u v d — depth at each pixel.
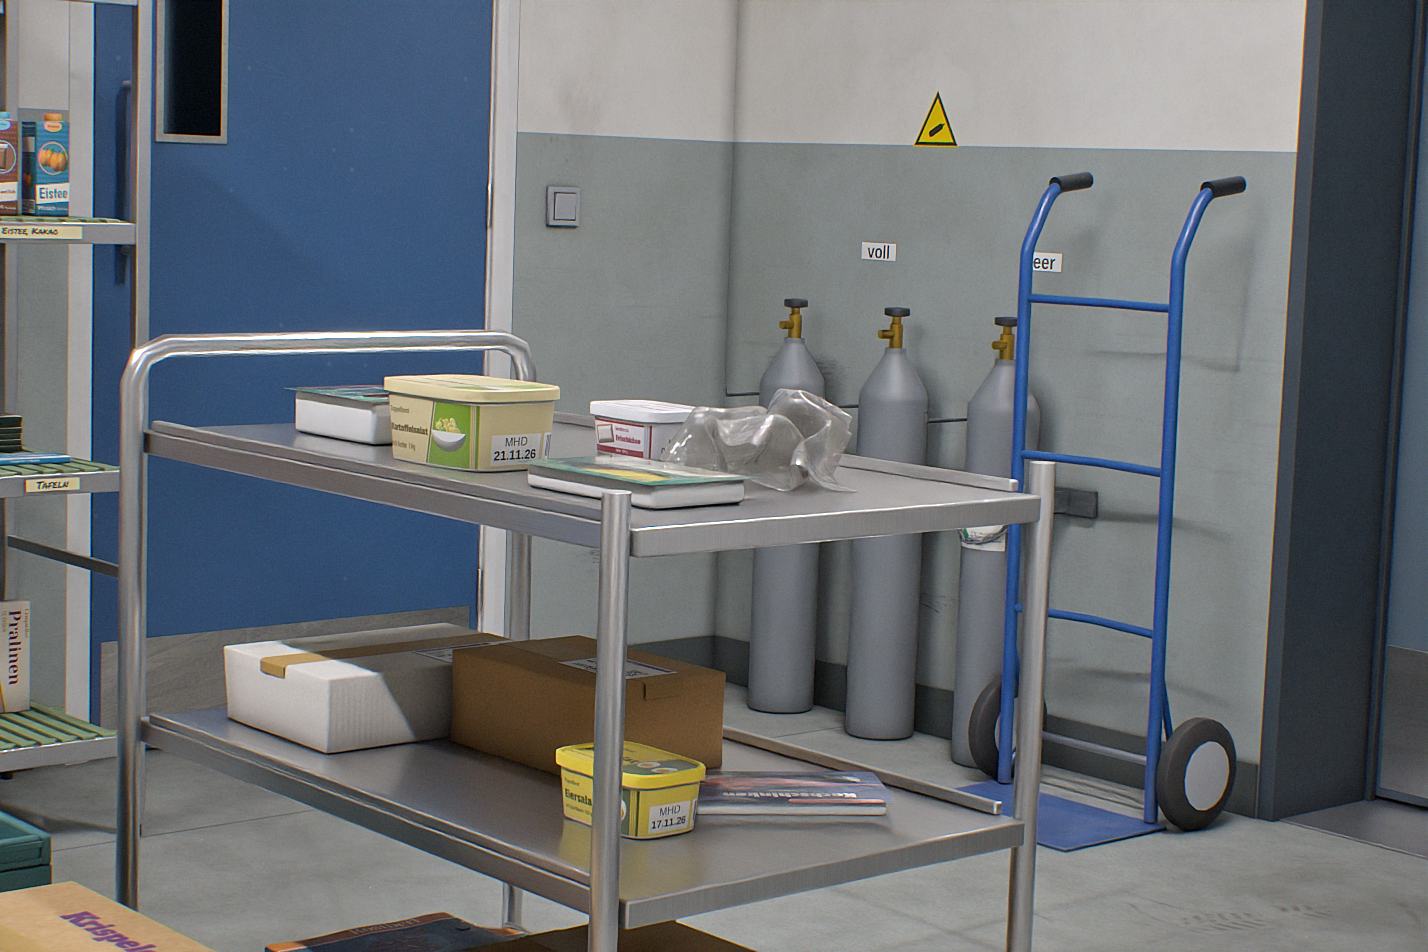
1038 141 4.939
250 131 4.840
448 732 2.724
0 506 4.537
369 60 4.996
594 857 2.120
